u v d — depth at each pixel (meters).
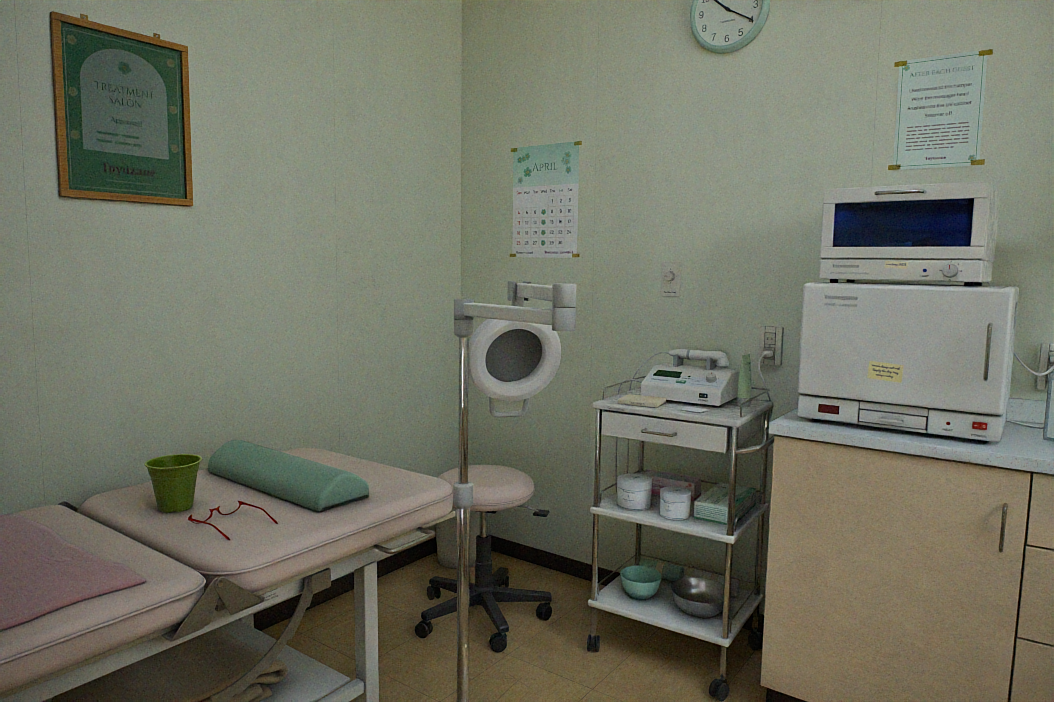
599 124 2.530
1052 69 1.769
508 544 2.927
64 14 1.704
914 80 1.947
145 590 1.216
